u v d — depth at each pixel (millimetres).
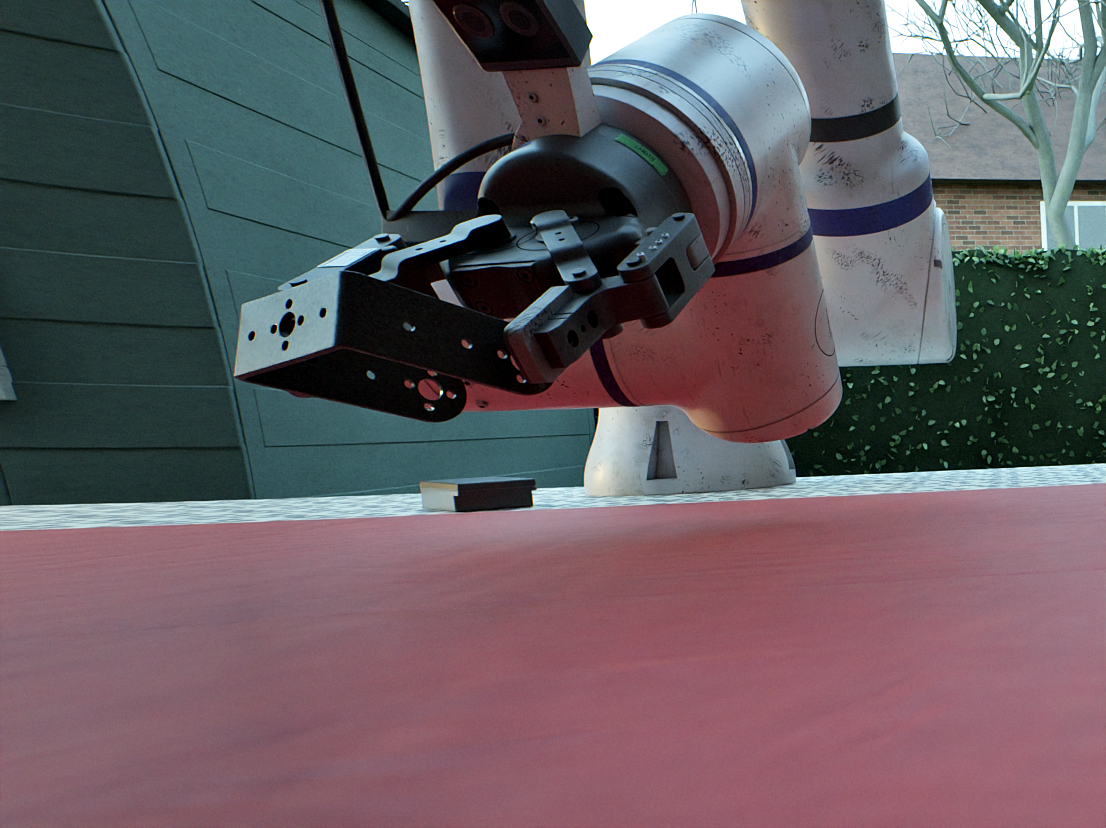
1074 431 4477
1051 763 184
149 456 2260
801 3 835
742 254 589
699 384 637
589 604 378
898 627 309
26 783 220
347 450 2574
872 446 4407
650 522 694
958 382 4406
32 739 250
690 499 908
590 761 199
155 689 287
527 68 451
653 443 992
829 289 983
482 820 173
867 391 4387
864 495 859
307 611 395
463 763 203
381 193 630
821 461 4443
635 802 176
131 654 336
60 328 2229
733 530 618
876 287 984
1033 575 396
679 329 616
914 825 159
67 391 2238
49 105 2193
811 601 361
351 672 289
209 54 2361
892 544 514
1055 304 4446
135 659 328
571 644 309
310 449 2455
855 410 4390
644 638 312
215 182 2301
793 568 445
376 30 2888
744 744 204
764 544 539
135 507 1082
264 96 2468
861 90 891
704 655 285
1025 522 591
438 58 620
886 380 4386
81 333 2231
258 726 242
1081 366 4451
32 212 2208
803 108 616
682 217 430
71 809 201
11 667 331
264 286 2372
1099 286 4478
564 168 442
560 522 723
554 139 454
